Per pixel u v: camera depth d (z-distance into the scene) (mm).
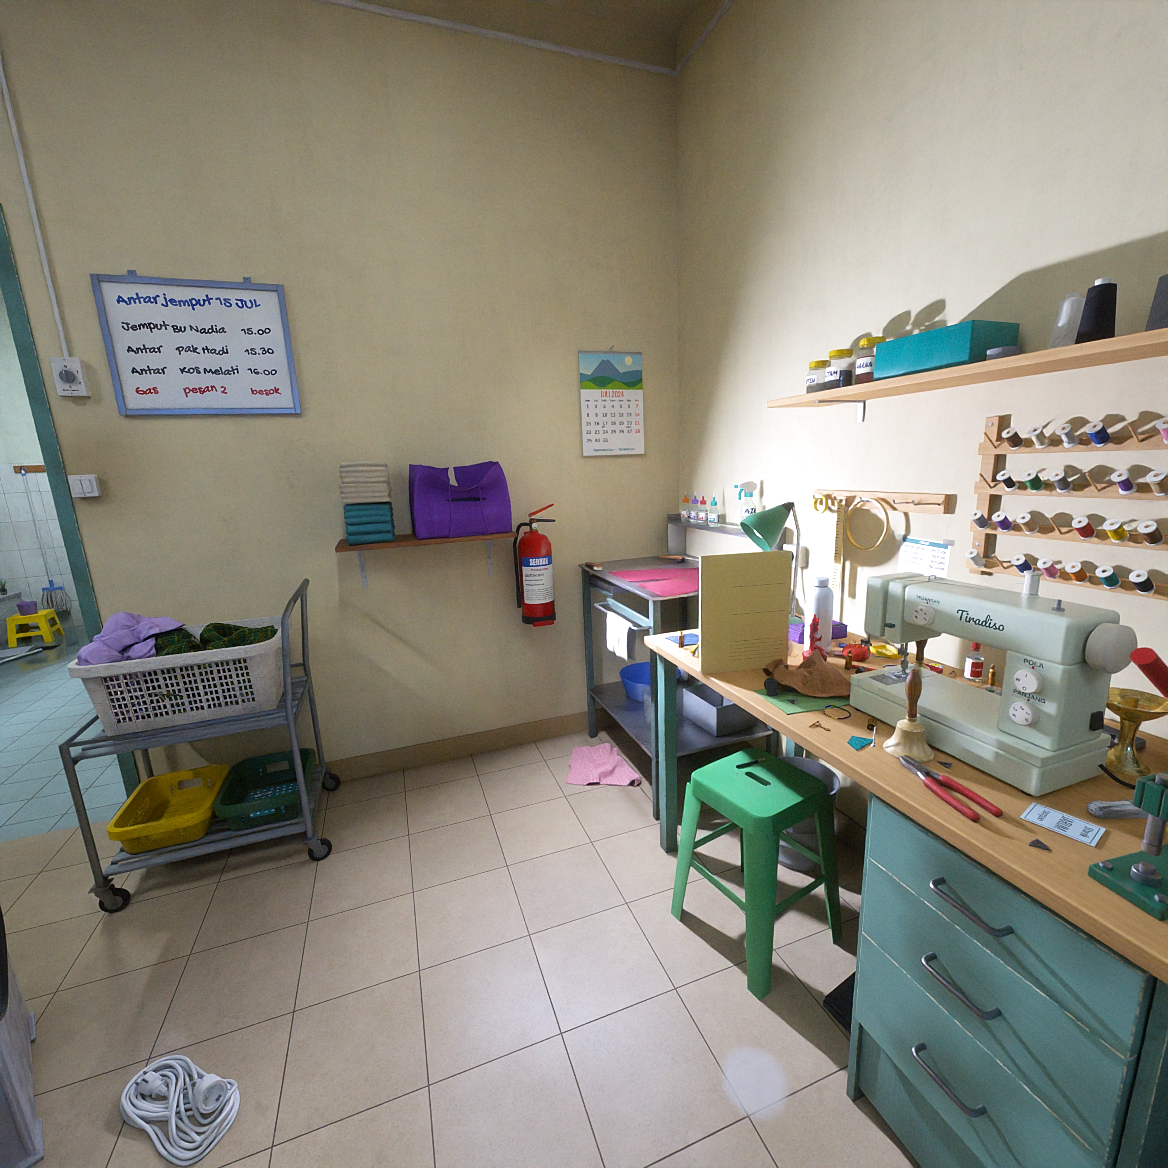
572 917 1626
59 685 3692
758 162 1923
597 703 2764
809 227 1742
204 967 1511
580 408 2451
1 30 1640
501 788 2295
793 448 1919
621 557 2657
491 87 2099
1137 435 1026
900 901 939
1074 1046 704
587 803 2169
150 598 2037
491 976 1449
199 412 1966
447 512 2098
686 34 2227
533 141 2183
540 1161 1059
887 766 982
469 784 2334
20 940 1627
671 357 2551
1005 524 1234
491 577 2458
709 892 1699
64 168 1742
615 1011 1343
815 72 1653
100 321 1827
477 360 2266
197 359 1941
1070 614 845
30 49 1668
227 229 1909
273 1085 1211
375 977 1460
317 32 1891
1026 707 877
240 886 1806
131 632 1735
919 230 1406
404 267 2114
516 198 2201
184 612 2082
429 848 1949
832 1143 1068
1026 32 1143
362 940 1577
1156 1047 636
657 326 2500
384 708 2406
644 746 2075
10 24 1644
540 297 2304
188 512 2026
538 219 2244
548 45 2122
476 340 2251
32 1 1650
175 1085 1219
